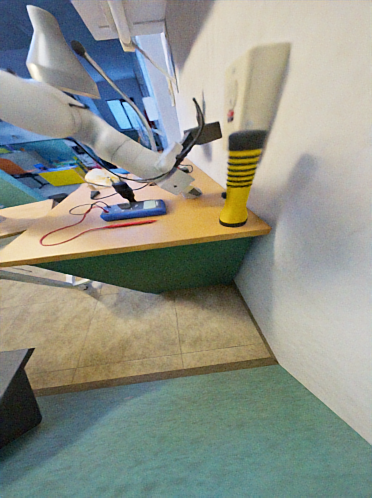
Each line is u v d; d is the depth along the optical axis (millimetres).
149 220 301
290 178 188
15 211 602
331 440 230
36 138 3913
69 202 458
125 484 206
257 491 179
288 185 195
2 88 154
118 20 314
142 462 235
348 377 213
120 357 662
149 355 658
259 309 537
